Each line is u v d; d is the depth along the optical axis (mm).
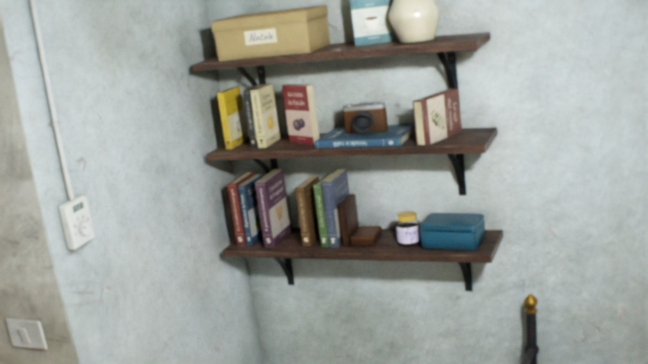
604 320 2382
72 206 1908
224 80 2608
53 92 1873
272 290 2821
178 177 2397
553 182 2302
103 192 2063
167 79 2333
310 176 2559
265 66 2534
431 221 2342
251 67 2554
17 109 1768
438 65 2318
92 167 2019
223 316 2663
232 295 2721
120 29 2112
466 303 2548
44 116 1846
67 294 1932
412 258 2323
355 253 2391
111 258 2097
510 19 2189
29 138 1800
